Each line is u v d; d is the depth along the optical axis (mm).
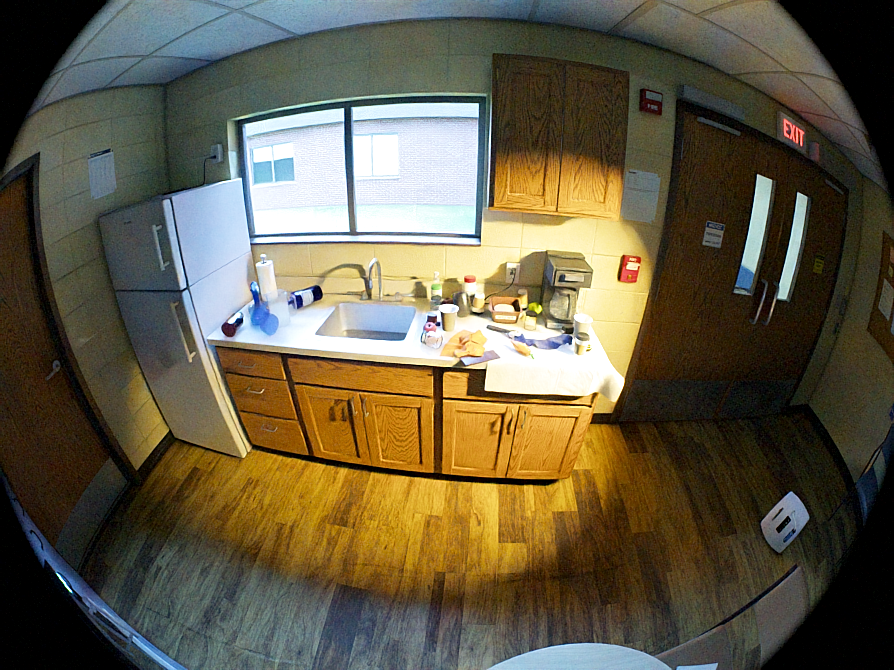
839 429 1556
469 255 1928
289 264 2061
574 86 1188
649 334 2028
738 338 1953
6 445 515
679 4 684
